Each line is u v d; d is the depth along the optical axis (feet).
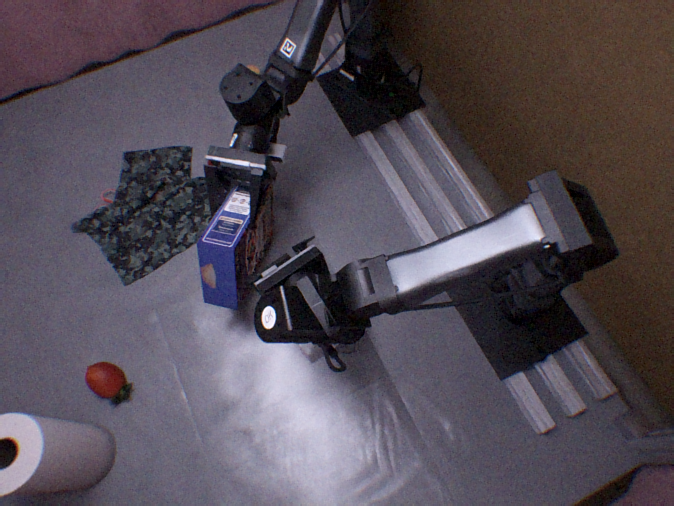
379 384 3.022
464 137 6.566
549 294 2.423
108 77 4.021
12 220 3.525
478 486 2.791
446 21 5.804
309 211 3.500
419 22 6.386
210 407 2.992
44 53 3.764
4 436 2.244
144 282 3.318
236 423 2.953
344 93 3.753
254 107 2.545
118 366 3.102
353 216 3.476
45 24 3.631
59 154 3.737
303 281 1.958
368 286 1.910
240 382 3.046
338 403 2.984
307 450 2.885
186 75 4.011
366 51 3.186
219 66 4.040
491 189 6.249
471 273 1.790
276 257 3.367
